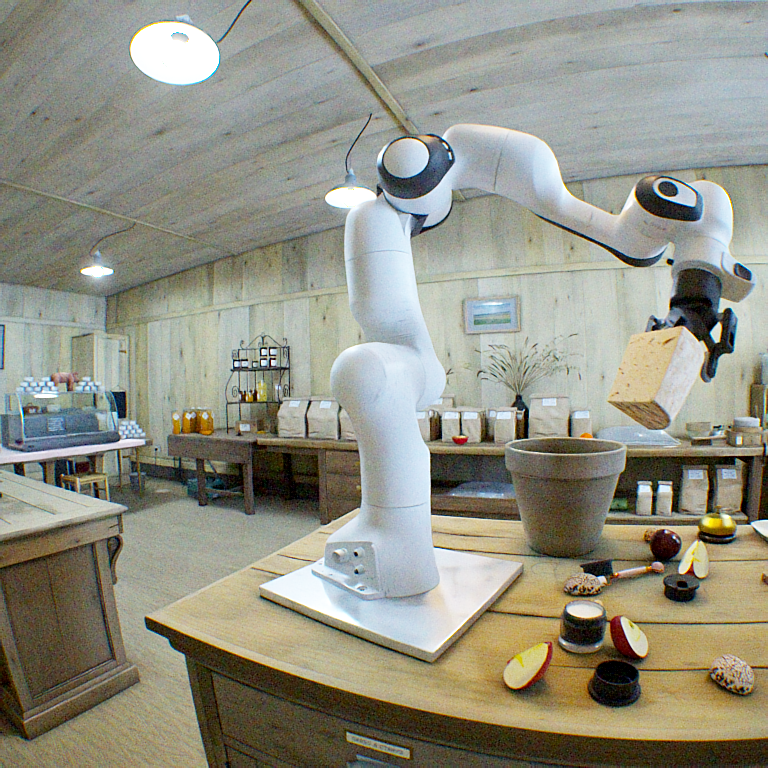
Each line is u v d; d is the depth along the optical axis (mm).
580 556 801
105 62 1807
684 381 488
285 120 2675
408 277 692
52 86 1860
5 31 1353
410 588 657
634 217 618
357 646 541
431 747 435
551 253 3859
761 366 3000
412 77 2314
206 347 5566
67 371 5917
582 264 3731
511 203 3994
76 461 5979
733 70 1910
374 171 3525
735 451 2615
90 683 1379
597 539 815
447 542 939
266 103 2460
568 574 726
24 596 1224
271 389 5138
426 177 618
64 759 1036
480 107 2634
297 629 584
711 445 2805
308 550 907
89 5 1398
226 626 582
